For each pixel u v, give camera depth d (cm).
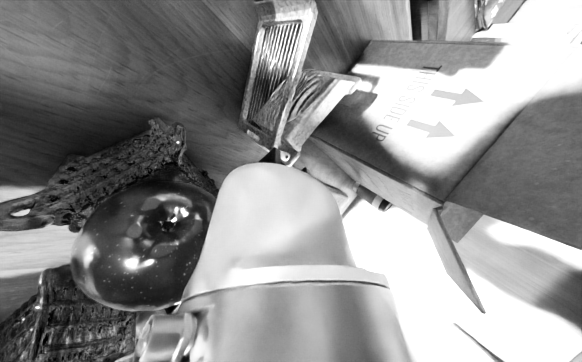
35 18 11.1
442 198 17.3
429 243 48.2
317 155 35.3
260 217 6.3
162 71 15.8
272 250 5.5
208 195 12.2
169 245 9.0
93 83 13.8
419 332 44.6
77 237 8.8
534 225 11.7
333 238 7.2
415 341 44.6
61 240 17.8
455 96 19.3
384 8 26.4
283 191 7.3
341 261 6.6
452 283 43.7
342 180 47.4
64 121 13.9
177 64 16.1
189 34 15.5
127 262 8.2
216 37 16.7
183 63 16.3
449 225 38.3
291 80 14.9
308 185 8.3
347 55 26.9
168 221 10.1
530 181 13.0
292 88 15.1
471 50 19.8
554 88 14.9
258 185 7.3
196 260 9.7
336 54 25.6
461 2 31.8
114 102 15.0
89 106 14.3
